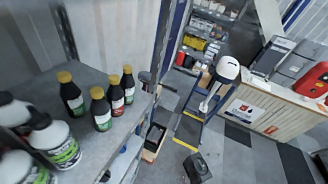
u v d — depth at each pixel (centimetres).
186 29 285.8
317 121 193.7
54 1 10.3
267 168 204.6
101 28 80.2
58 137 26.0
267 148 232.3
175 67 347.2
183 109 230.0
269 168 205.4
